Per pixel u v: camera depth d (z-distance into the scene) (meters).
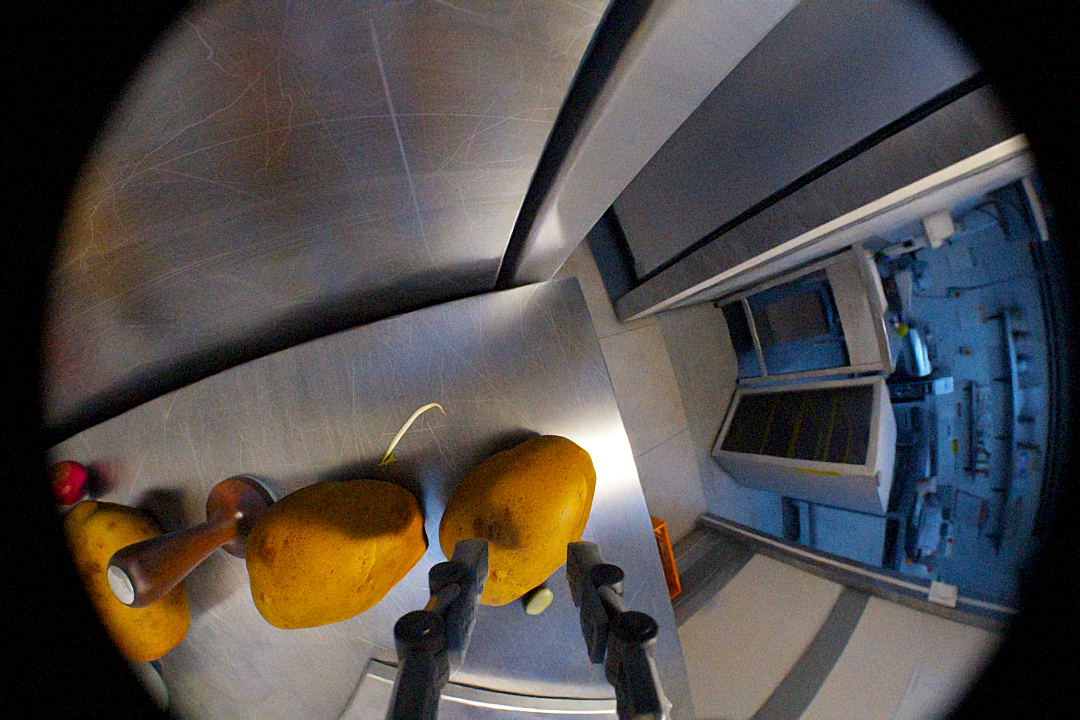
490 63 0.053
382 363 0.171
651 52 0.059
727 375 1.588
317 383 0.153
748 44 0.054
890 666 0.297
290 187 0.062
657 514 1.286
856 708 0.265
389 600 0.149
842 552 1.344
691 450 1.409
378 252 0.122
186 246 0.053
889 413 0.828
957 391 1.600
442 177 0.092
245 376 0.132
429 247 0.138
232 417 0.125
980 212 0.492
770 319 1.462
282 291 0.110
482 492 0.133
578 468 0.146
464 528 0.126
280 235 0.078
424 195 0.098
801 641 0.534
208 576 0.098
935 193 0.316
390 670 0.132
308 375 0.151
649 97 0.078
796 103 0.427
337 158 0.063
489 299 0.203
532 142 0.089
